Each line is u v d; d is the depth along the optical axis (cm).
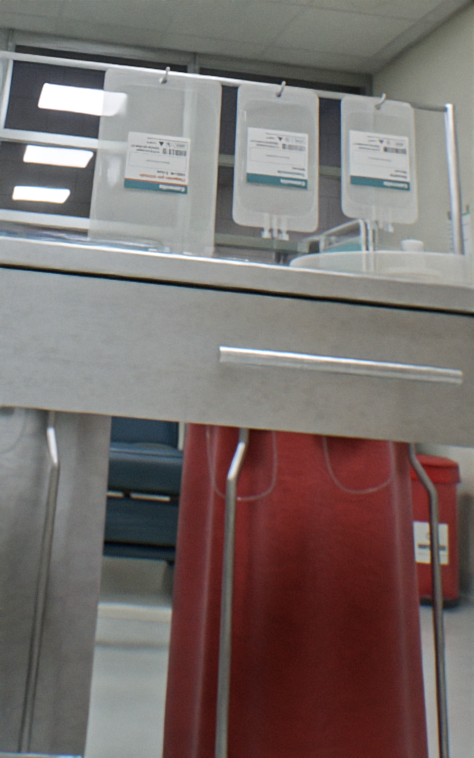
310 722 113.5
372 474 127.3
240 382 63.9
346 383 64.8
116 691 214.5
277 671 116.2
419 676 123.4
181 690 126.0
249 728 116.0
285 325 65.9
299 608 118.6
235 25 496.1
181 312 65.4
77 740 117.0
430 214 450.2
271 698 115.3
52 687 114.2
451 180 133.0
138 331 64.5
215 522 128.5
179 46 533.4
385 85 527.9
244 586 124.1
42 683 113.9
